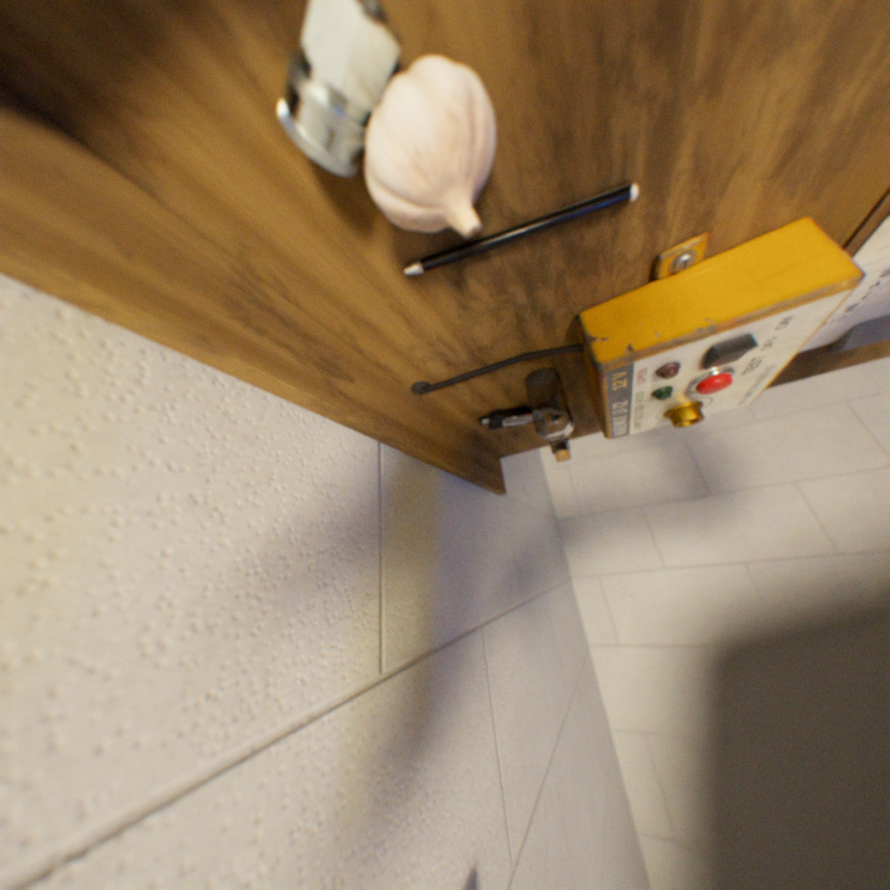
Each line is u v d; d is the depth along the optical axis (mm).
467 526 452
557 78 139
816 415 975
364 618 239
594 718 809
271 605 182
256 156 152
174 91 132
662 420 350
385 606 262
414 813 232
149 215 158
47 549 120
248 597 173
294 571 200
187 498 161
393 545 293
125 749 124
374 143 119
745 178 187
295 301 226
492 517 559
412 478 356
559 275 231
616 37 131
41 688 112
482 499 540
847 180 197
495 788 331
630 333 236
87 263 131
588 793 595
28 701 109
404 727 245
